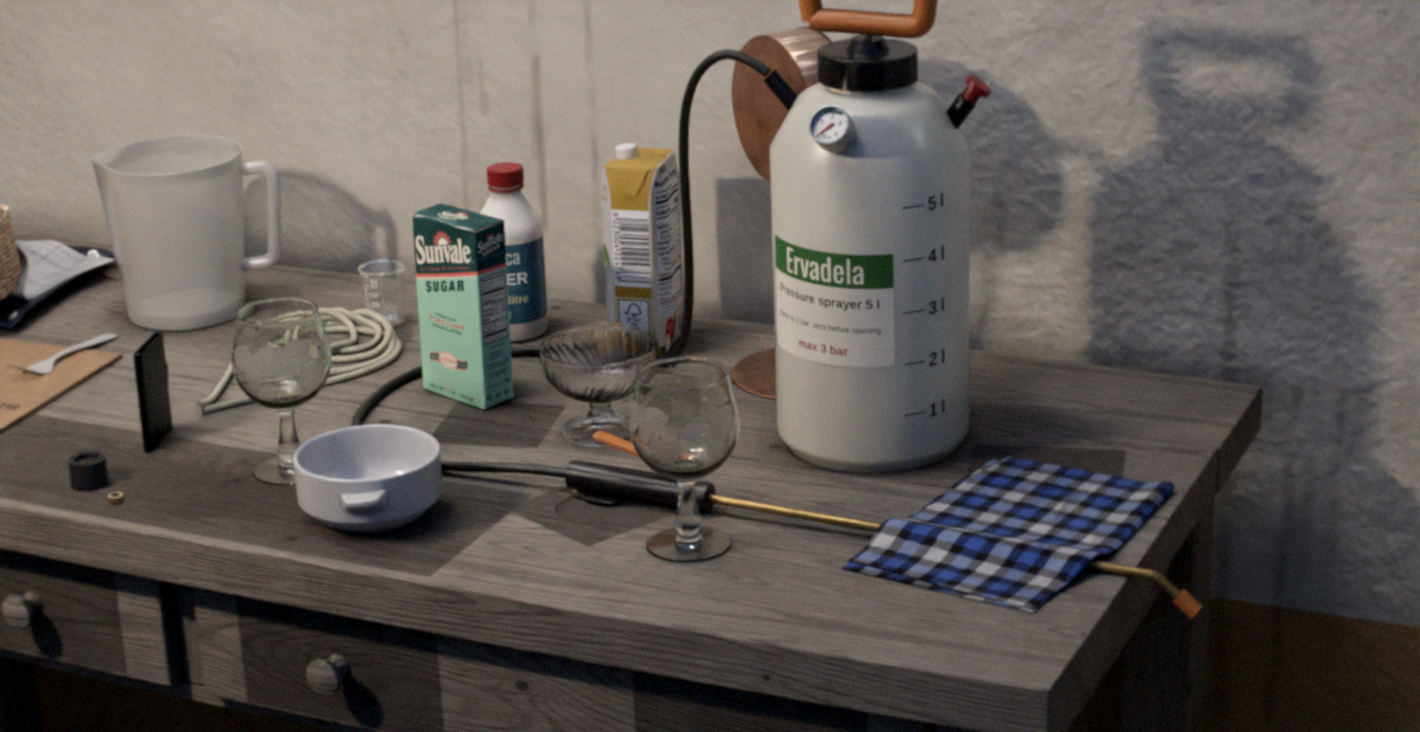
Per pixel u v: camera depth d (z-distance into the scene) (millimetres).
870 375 2340
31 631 2456
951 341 2361
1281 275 2526
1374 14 2402
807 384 2370
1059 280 2628
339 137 2939
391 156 2917
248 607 2328
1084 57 2541
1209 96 2499
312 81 2930
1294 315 2533
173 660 2400
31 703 3321
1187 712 2571
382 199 2941
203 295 2786
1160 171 2545
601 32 2757
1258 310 2548
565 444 2470
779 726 2129
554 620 2158
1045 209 2610
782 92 2370
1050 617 2097
